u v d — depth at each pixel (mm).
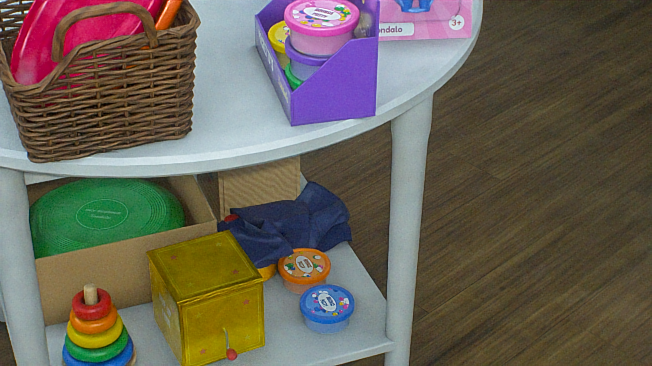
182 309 1689
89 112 1263
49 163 1301
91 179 2037
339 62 1323
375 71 1342
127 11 1196
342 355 1790
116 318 1717
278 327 1839
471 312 2240
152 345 1802
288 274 1888
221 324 1739
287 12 1339
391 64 1477
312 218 2007
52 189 2078
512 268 2349
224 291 1709
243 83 1434
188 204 2012
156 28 1261
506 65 3024
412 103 1429
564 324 2215
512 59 3051
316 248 1998
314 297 1845
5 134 1334
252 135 1339
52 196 1994
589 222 2478
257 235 1914
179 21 1312
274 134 1341
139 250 1820
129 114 1358
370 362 2125
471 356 2141
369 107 1367
